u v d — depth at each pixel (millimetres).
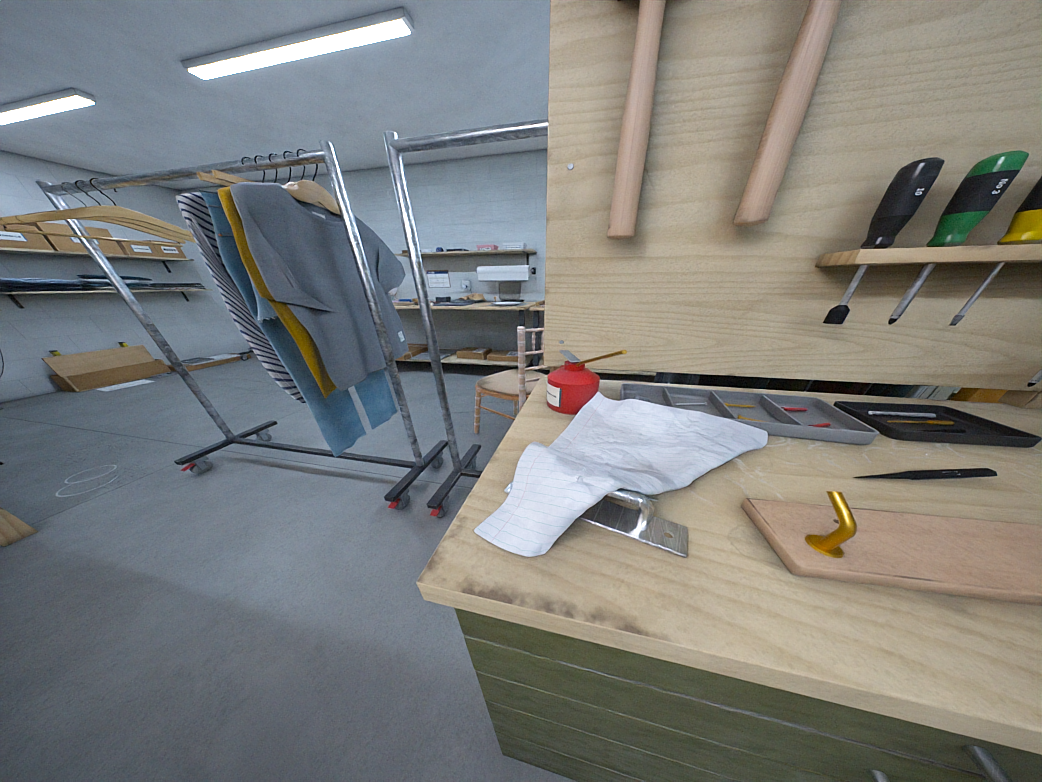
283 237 682
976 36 248
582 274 415
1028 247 266
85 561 947
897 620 149
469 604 170
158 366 2950
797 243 345
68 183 895
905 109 276
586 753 353
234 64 1317
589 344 467
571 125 334
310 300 752
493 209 2547
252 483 1316
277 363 853
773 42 272
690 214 353
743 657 135
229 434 1476
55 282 2297
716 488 246
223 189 595
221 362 3359
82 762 545
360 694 632
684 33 281
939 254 282
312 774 529
